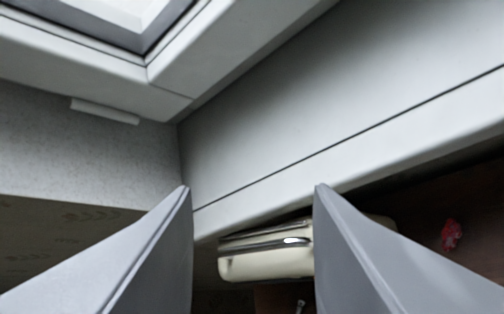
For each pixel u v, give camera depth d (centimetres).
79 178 51.4
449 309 5.7
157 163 58.9
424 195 52.5
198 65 44.2
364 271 6.9
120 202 54.6
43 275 6.9
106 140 54.2
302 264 50.5
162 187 59.0
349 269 7.8
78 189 51.2
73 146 51.3
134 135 56.9
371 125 39.5
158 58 44.6
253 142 50.5
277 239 48.4
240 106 51.8
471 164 52.7
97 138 53.5
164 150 59.8
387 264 6.9
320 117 43.5
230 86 52.9
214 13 38.0
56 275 6.9
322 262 10.2
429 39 35.3
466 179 48.9
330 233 9.2
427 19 35.4
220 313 166.7
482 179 47.7
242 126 51.7
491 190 47.1
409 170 52.4
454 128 34.3
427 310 5.7
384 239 7.8
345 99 41.3
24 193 47.2
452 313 5.6
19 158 47.2
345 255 8.1
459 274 6.5
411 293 6.1
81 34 42.1
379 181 55.4
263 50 46.4
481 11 32.5
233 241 58.8
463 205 49.3
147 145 58.1
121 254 7.5
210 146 56.2
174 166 60.7
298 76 45.3
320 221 10.2
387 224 51.3
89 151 52.6
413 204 53.5
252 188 51.0
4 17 37.9
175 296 9.7
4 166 46.1
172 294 9.4
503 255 46.6
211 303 164.4
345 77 41.2
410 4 36.3
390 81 38.0
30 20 39.0
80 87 45.7
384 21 38.1
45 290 6.5
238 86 51.9
